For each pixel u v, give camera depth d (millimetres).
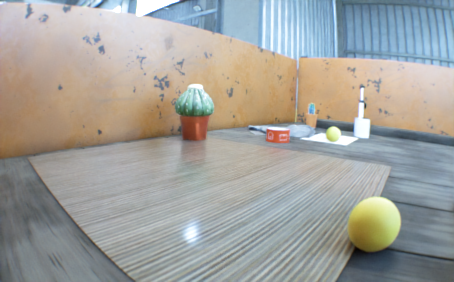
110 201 383
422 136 1275
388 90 1606
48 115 695
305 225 337
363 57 4926
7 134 579
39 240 238
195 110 945
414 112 1504
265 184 510
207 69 1249
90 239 268
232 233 315
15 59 559
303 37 3857
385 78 1606
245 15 2919
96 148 778
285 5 3338
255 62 1555
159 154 736
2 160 548
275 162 692
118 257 240
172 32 1045
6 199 321
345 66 1780
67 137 763
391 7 4258
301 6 3762
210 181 518
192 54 1158
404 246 262
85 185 441
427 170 627
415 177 560
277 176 566
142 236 290
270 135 1029
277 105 1830
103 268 219
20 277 163
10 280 152
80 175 496
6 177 423
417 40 4070
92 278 199
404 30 4225
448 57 3701
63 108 736
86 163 593
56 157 629
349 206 397
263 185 504
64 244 245
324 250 272
